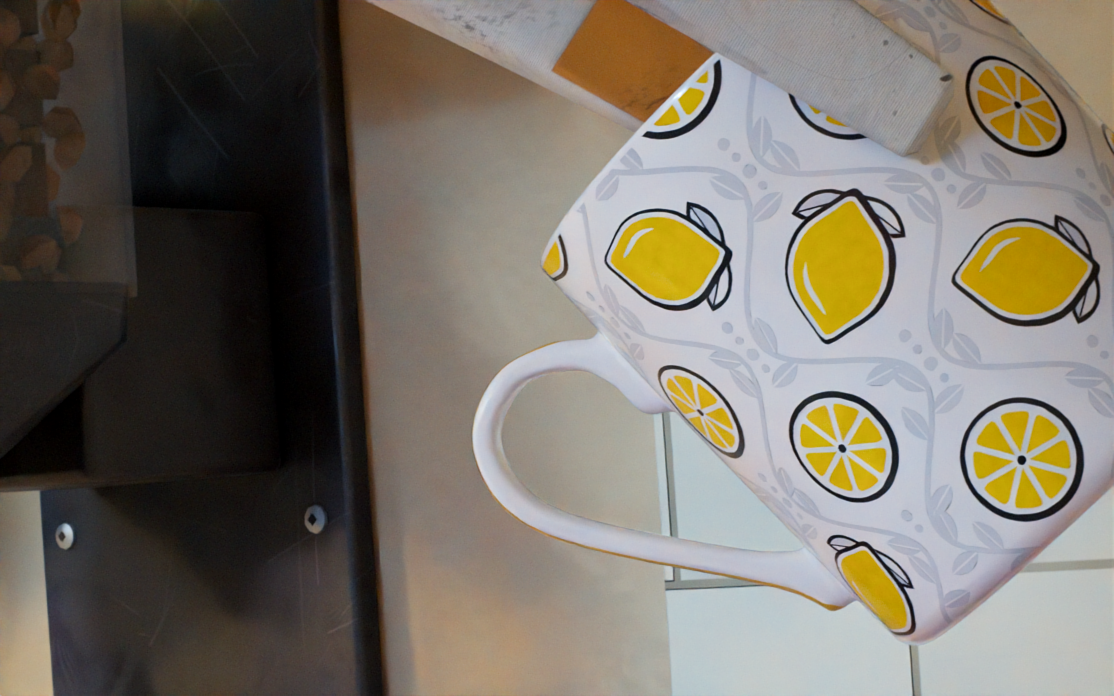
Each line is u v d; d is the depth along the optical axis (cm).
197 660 93.1
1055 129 43.3
